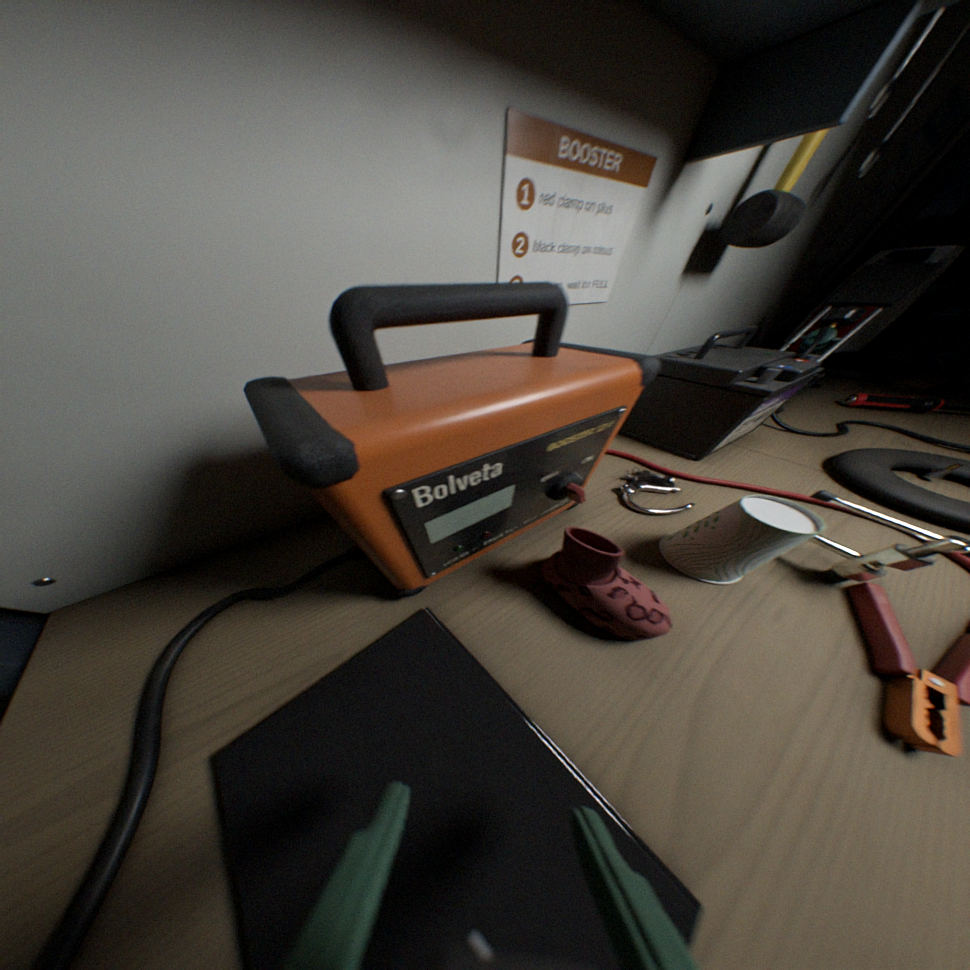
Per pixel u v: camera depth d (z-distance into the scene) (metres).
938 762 0.168
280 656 0.221
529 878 0.132
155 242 0.145
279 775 0.162
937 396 0.668
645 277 0.369
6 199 0.118
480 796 0.154
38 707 0.197
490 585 0.270
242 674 0.211
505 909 0.126
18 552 0.208
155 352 0.173
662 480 0.387
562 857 0.137
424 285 0.123
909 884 0.134
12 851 0.146
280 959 0.117
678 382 0.408
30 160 0.115
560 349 0.217
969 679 0.188
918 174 0.601
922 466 0.399
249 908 0.127
